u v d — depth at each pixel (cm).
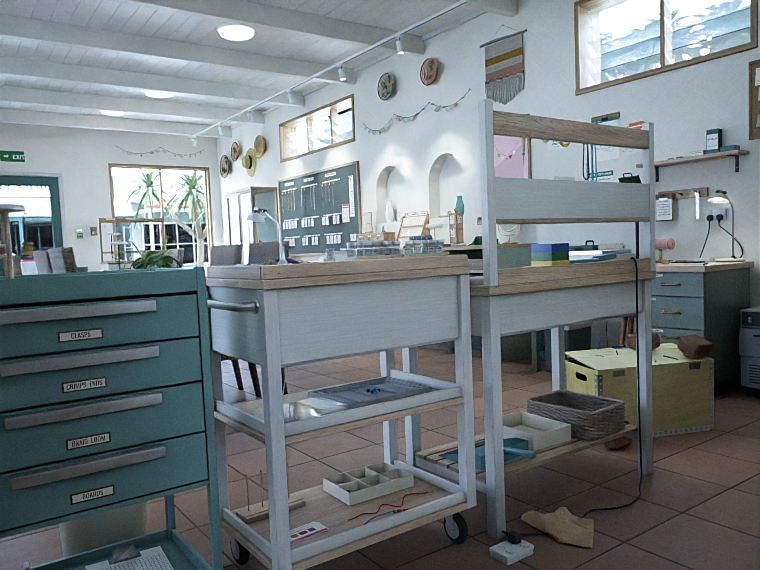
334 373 477.2
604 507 219.1
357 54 595.5
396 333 177.2
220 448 188.6
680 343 303.3
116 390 136.0
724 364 364.6
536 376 436.7
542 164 504.6
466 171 575.7
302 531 177.6
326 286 163.5
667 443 283.9
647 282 241.7
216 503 150.1
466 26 562.1
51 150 913.0
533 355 452.6
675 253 420.0
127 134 972.8
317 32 542.4
